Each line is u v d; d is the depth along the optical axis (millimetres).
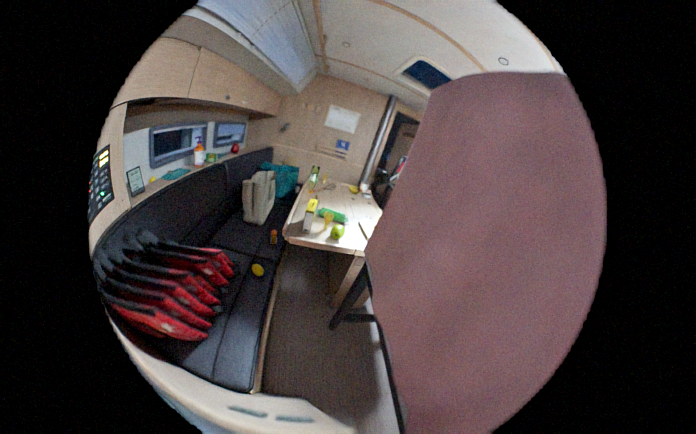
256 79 835
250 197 963
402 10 269
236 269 616
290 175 1431
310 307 1094
